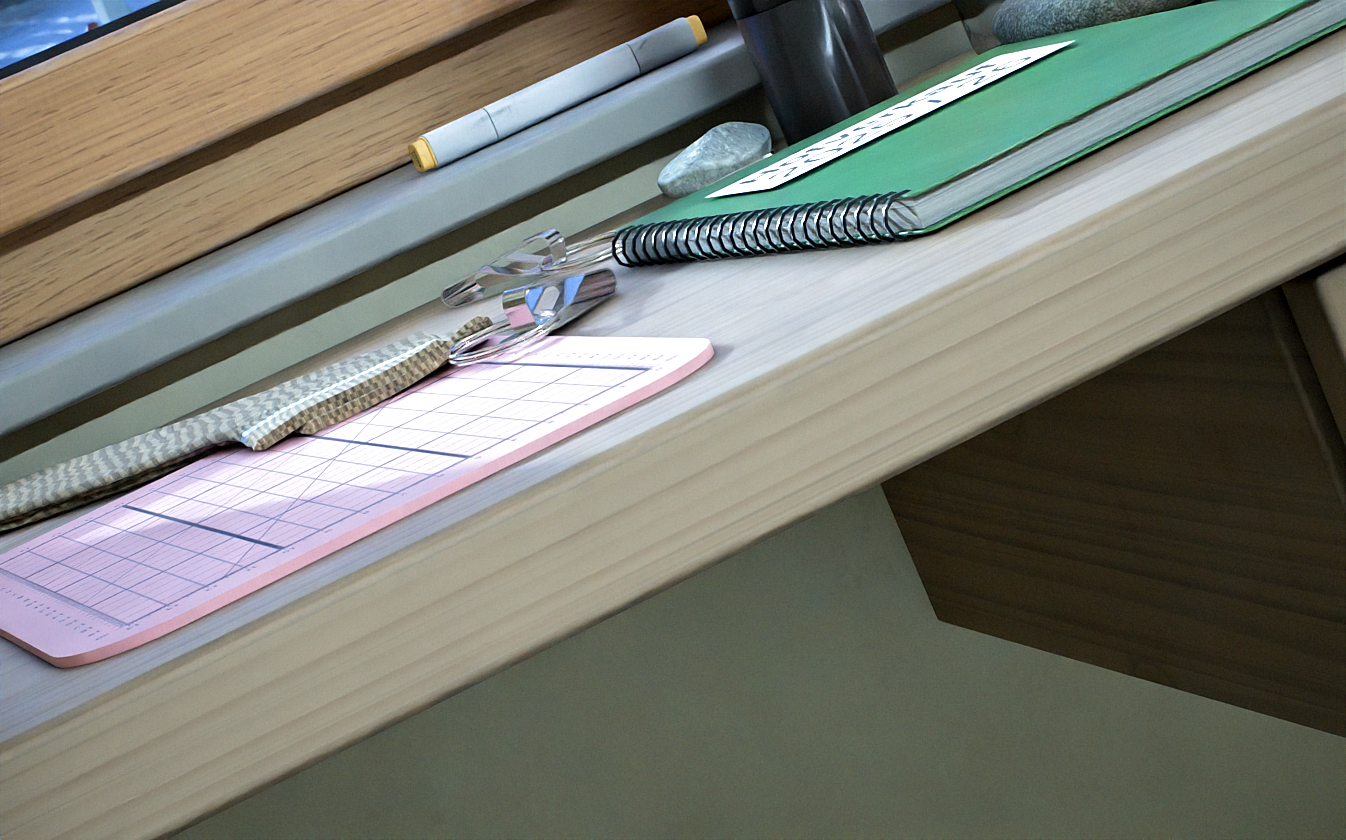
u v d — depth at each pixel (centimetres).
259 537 83.0
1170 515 96.4
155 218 128.9
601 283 101.3
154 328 114.7
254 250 122.0
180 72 126.8
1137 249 79.8
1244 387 87.9
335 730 74.7
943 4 122.8
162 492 98.1
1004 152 87.4
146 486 100.8
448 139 122.5
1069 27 108.0
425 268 119.9
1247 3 95.1
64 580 89.5
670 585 77.2
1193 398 91.2
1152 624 101.5
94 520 98.4
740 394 77.3
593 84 124.4
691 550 76.9
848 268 87.3
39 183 125.4
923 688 126.3
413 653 75.1
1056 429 101.5
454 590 75.3
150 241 128.9
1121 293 79.8
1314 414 85.3
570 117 120.6
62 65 125.5
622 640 122.7
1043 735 127.8
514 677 121.6
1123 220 79.7
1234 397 88.8
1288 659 93.3
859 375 77.9
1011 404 79.1
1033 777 127.8
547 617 76.0
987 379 78.9
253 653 74.0
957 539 114.6
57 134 125.5
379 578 74.9
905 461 78.5
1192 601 97.8
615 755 122.9
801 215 93.1
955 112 98.8
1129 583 101.7
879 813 126.0
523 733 121.8
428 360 97.3
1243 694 97.4
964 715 126.8
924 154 92.8
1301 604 90.8
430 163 122.4
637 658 122.9
